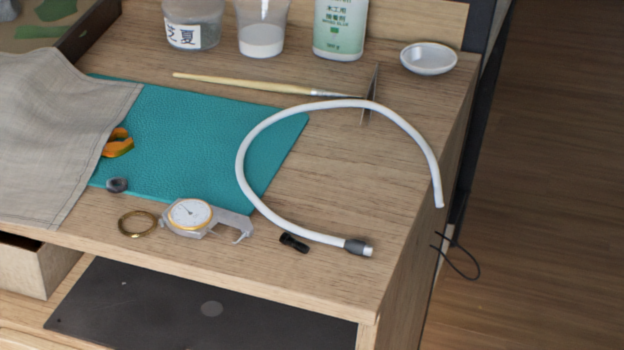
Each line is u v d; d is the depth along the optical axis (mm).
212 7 1047
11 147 834
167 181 801
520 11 2587
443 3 933
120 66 960
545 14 2567
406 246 749
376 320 688
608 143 2099
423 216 819
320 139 844
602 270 1789
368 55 953
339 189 787
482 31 935
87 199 793
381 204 769
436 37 962
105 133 840
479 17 926
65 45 938
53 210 782
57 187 805
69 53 950
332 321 896
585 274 1783
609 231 1873
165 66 956
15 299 948
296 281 704
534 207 1941
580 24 2516
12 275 935
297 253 728
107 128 848
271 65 947
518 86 2297
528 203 1952
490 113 2213
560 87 2284
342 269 712
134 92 911
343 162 816
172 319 909
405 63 911
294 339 881
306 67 941
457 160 1025
